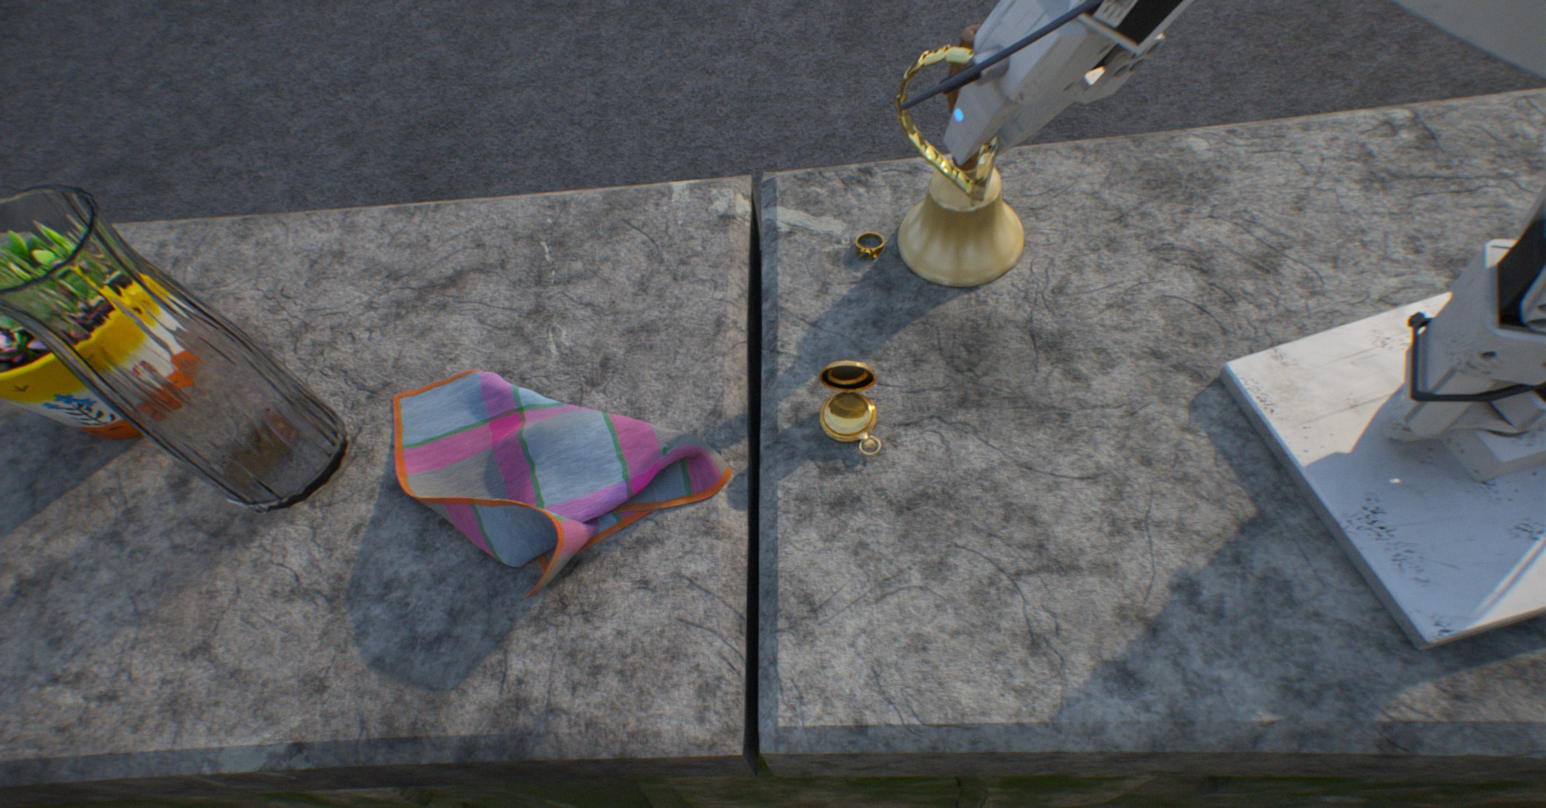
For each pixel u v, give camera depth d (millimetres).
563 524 503
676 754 482
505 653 515
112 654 545
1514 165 593
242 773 513
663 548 535
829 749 472
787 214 655
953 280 599
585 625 517
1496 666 448
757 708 548
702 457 544
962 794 695
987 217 577
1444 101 635
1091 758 471
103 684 536
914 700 471
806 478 546
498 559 534
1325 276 570
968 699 468
